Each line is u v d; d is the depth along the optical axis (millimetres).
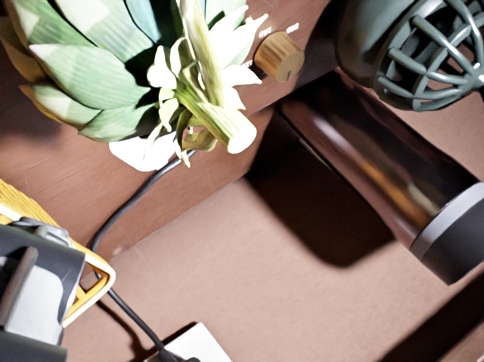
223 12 236
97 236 479
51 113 245
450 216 432
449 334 511
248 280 535
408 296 529
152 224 534
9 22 234
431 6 361
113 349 500
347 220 569
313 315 518
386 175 459
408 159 456
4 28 237
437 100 392
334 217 571
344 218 570
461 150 615
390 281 536
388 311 521
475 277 540
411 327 514
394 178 455
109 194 456
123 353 498
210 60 215
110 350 500
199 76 222
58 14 217
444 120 636
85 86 225
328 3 395
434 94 379
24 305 82
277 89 432
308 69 441
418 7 361
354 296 528
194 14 206
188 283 533
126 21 217
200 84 225
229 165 549
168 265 542
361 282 535
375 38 376
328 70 462
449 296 529
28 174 381
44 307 85
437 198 438
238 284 533
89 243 487
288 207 576
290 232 562
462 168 457
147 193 491
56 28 219
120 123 243
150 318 515
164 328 510
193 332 501
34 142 364
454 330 513
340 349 503
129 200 477
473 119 638
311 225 566
